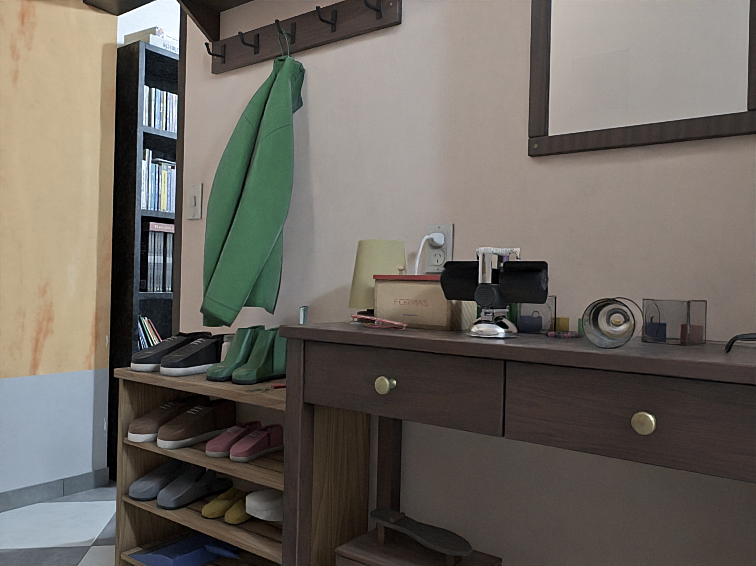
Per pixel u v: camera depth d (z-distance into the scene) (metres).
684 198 1.224
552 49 1.376
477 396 1.051
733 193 1.174
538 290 1.075
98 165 2.645
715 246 1.190
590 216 1.332
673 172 1.236
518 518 1.418
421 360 1.118
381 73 1.667
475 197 1.495
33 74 2.428
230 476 1.999
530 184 1.413
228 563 1.805
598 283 1.320
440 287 1.265
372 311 1.469
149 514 1.933
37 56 2.439
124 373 1.832
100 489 2.640
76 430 2.590
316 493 1.490
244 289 1.603
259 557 1.848
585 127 1.330
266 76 1.928
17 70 2.381
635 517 1.269
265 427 1.752
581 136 1.323
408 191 1.609
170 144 2.965
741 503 1.159
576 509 1.340
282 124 1.733
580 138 1.324
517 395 1.008
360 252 1.472
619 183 1.297
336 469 1.547
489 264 1.114
